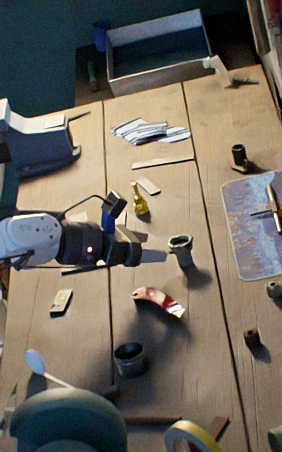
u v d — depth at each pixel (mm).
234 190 2753
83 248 2371
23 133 3043
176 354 2267
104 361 2301
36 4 4243
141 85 3696
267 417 2050
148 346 2310
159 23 4054
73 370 2300
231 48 3863
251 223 2610
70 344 2377
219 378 2174
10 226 2293
